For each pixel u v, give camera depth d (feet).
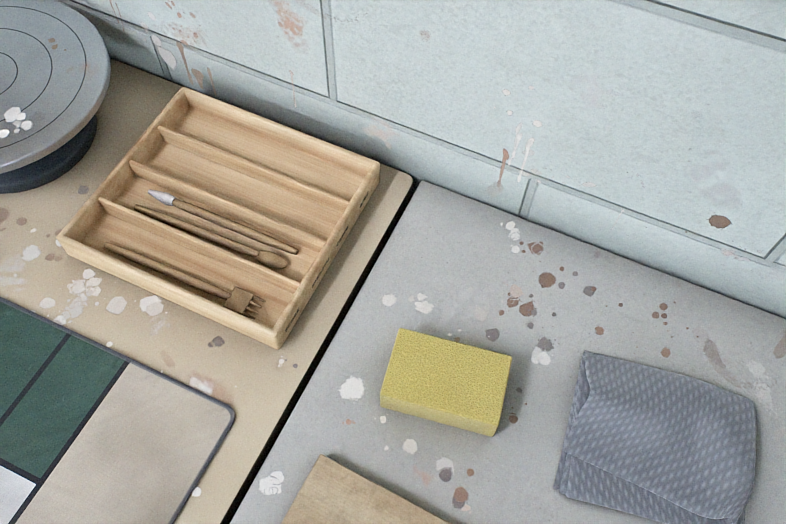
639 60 1.635
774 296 2.073
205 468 1.868
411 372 1.901
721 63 1.553
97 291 2.125
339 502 1.799
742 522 1.818
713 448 1.864
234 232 2.215
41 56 2.239
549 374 2.016
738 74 1.557
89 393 1.964
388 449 1.905
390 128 2.222
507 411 1.961
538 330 2.083
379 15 1.869
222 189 2.294
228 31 2.192
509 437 1.926
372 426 1.936
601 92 1.751
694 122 1.706
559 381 2.006
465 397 1.869
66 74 2.204
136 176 2.315
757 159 1.714
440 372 1.903
